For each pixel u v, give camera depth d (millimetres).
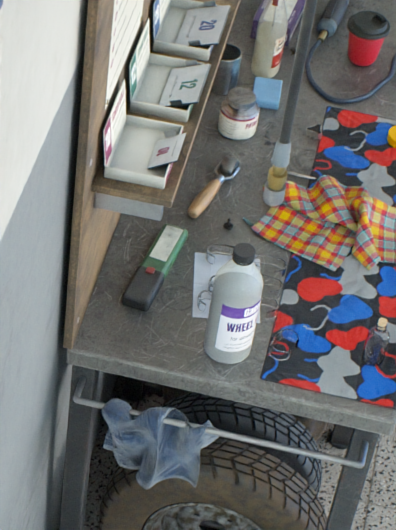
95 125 2562
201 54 2898
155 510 3309
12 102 2041
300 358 2883
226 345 2831
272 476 3198
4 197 2128
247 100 3261
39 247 2482
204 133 3326
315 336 2922
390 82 3461
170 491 3241
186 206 3165
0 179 2076
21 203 2255
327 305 2979
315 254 3065
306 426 3652
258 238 3104
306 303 2981
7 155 2085
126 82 2798
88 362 2896
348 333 2929
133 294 2944
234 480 3174
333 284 3017
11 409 2566
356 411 2798
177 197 3183
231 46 3396
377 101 3414
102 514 3374
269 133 3331
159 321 2941
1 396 2448
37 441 2927
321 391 2828
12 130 2081
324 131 3338
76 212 2645
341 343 2911
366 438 2845
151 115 2791
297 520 3203
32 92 2154
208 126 3342
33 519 3110
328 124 3354
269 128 3342
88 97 2468
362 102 3410
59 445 3241
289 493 3197
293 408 2829
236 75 3391
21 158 2182
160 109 2775
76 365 2926
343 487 2955
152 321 2941
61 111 2403
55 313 2793
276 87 3402
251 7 3647
